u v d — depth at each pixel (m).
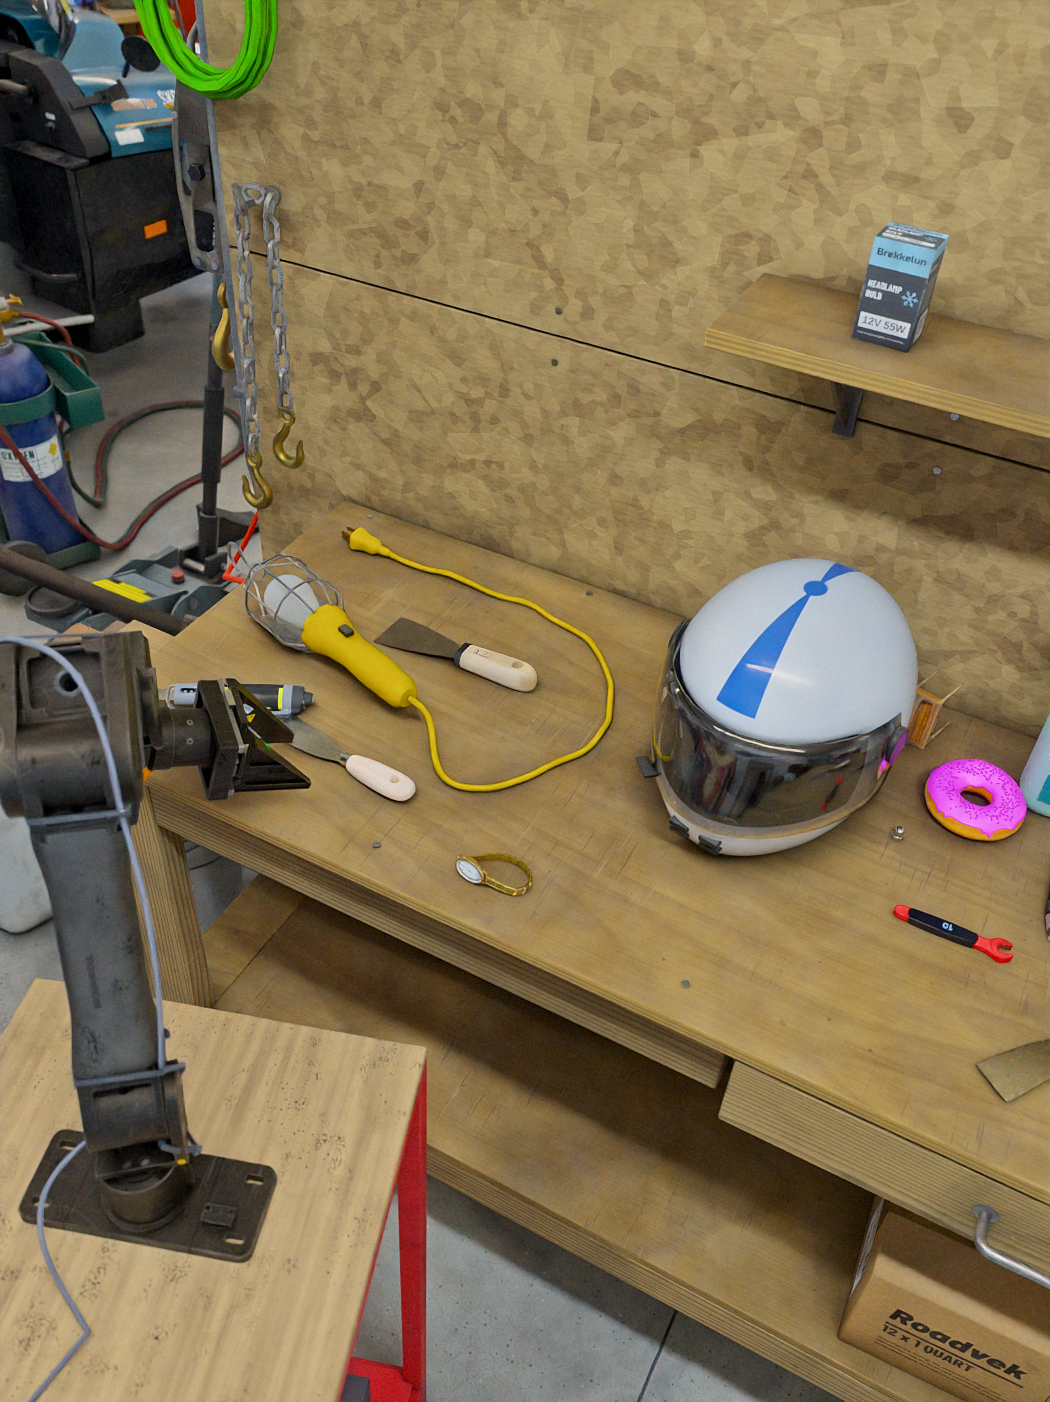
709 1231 1.450
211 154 1.484
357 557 1.597
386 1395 1.525
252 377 1.594
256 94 1.399
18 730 0.798
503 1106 1.559
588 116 1.232
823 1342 1.361
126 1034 0.851
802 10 1.086
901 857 1.246
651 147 1.220
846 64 1.094
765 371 1.300
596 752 1.340
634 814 1.272
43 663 0.849
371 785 1.265
